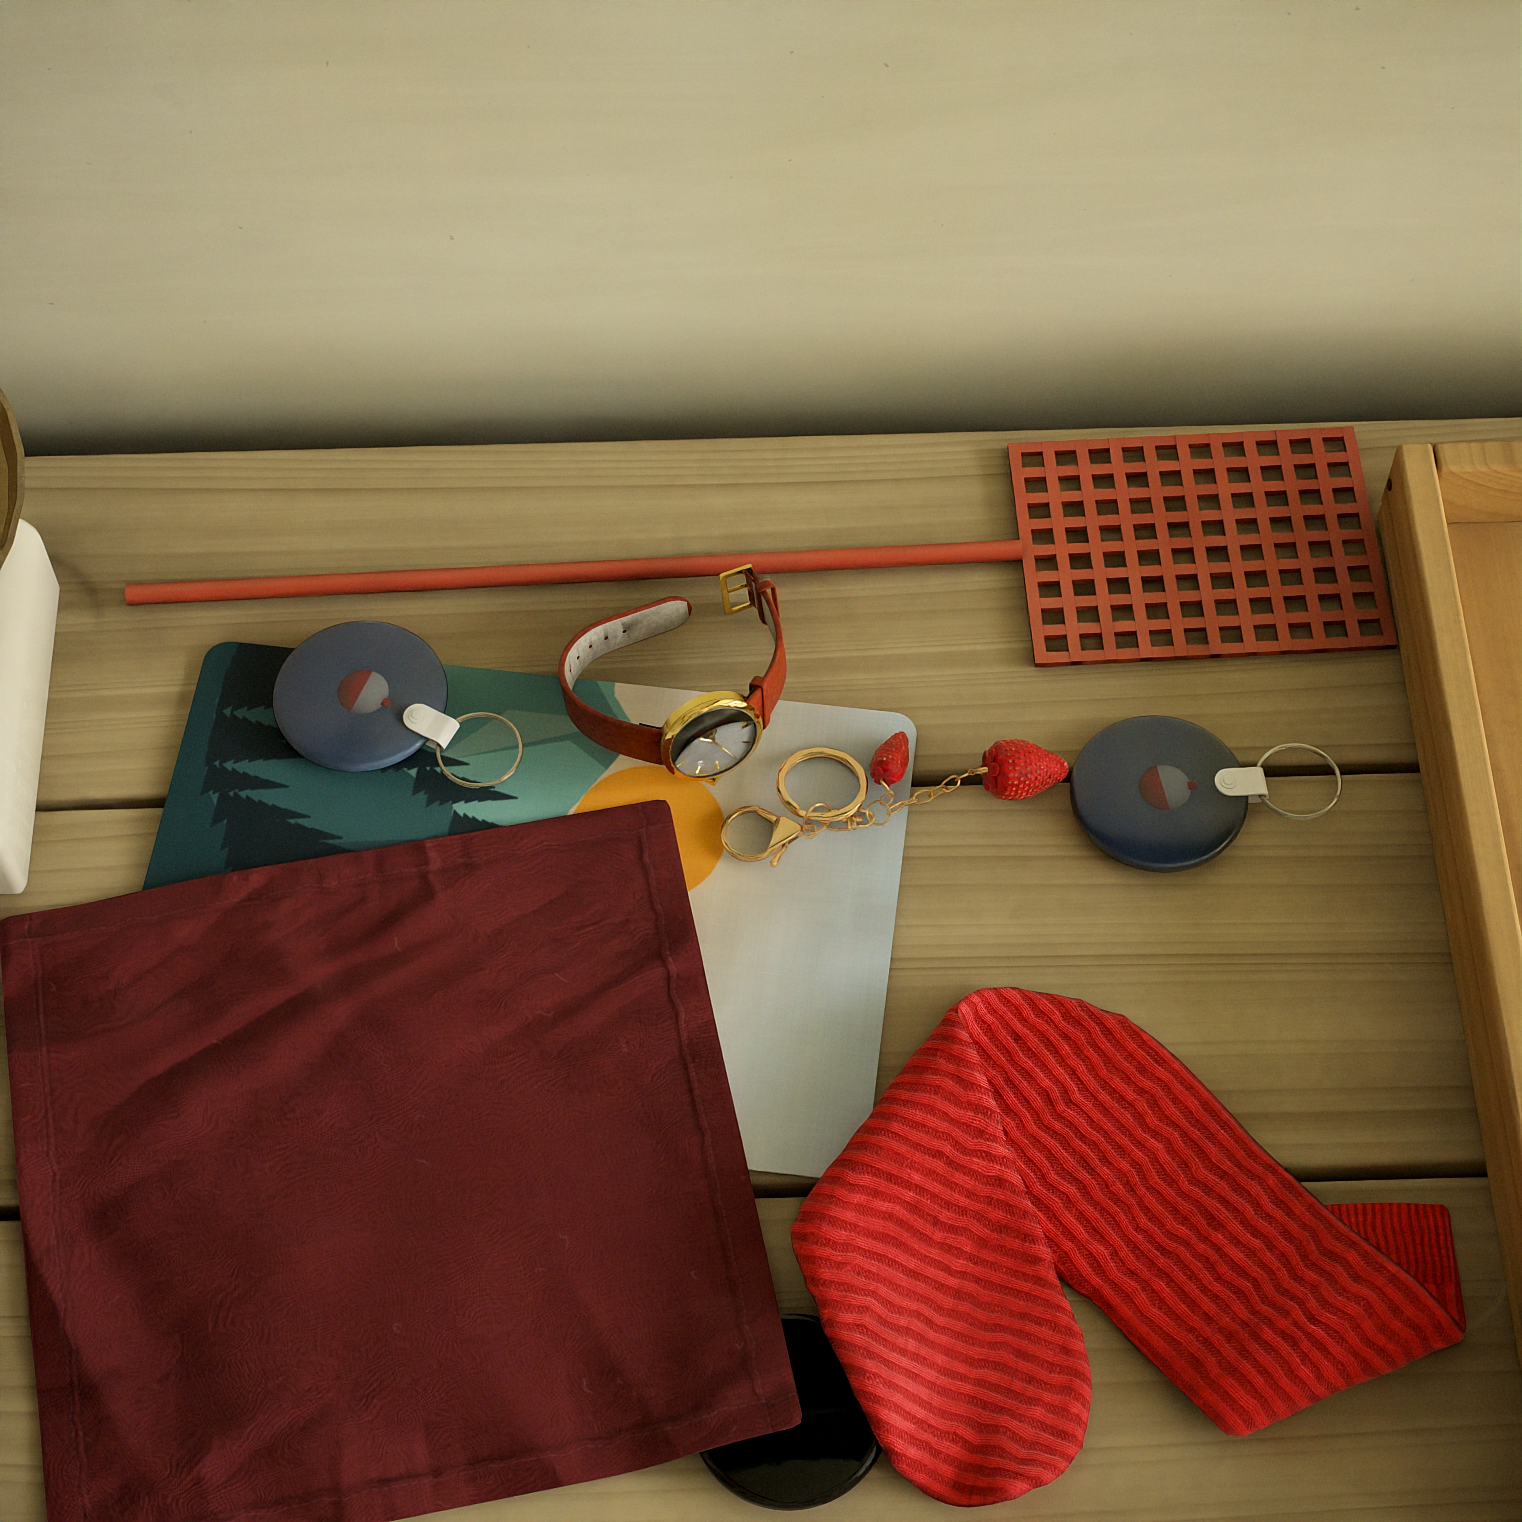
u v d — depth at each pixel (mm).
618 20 869
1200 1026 898
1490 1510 822
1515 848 920
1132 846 922
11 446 850
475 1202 867
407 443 1045
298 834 931
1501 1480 826
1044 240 960
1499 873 879
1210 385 1030
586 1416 834
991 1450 823
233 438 1039
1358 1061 892
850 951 909
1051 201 944
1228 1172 865
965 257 967
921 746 950
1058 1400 832
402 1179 870
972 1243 852
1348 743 950
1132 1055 887
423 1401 836
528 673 961
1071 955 911
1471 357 1021
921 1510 822
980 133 916
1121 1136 874
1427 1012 900
